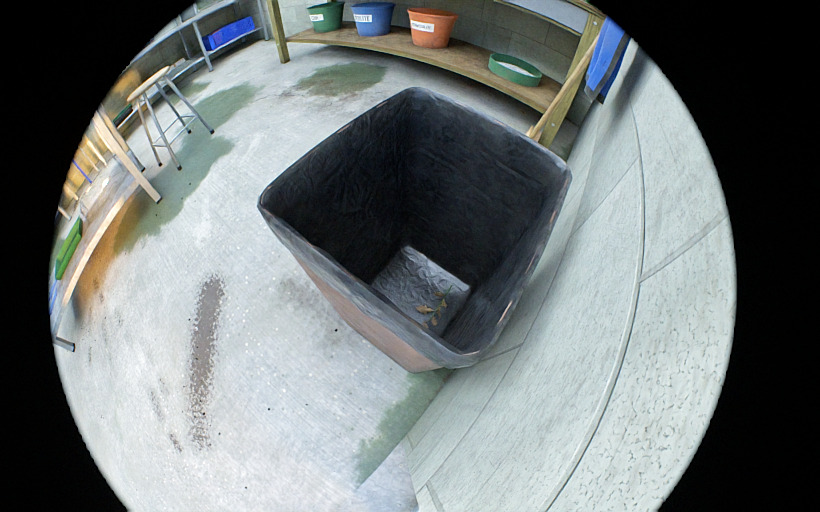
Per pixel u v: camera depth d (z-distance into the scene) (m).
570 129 1.263
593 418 0.114
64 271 0.626
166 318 0.810
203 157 1.139
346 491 0.634
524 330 0.382
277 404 0.726
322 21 1.244
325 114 1.211
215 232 0.946
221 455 0.646
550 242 0.570
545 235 0.286
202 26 1.463
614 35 0.181
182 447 0.636
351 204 0.494
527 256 0.299
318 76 1.415
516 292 0.261
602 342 0.155
